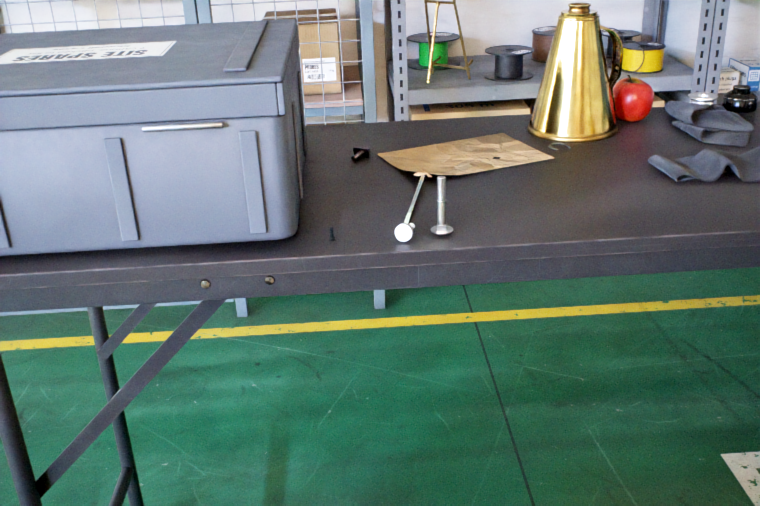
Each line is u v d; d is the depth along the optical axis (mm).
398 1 2217
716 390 1899
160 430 1850
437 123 1286
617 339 2122
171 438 1821
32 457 1781
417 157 1132
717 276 2420
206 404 1935
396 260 858
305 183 1058
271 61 870
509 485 1636
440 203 872
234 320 2301
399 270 897
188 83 803
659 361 2020
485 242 866
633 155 1105
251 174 841
